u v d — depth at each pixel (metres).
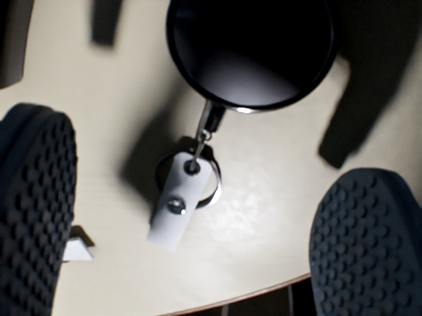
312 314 0.188
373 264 0.053
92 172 0.109
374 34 0.071
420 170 0.088
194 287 0.134
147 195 0.110
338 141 0.089
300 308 0.206
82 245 0.124
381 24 0.069
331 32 0.062
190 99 0.089
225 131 0.093
